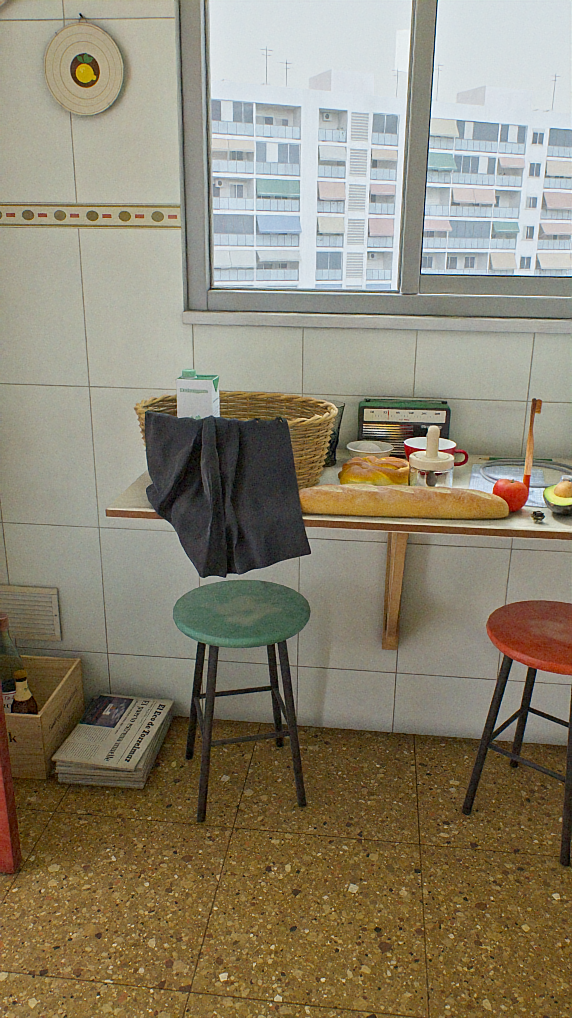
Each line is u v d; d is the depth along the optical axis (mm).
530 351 1724
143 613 2032
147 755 1877
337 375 1786
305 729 2069
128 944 1431
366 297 1766
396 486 1398
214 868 1607
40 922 1475
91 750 1873
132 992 1340
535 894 1554
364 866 1618
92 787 1839
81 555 2000
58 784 1848
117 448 1899
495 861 1636
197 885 1564
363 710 2051
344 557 1923
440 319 1709
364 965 1397
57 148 1699
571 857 1650
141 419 1493
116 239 1746
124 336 1812
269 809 1776
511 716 1810
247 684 2065
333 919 1491
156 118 1659
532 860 1640
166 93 1642
